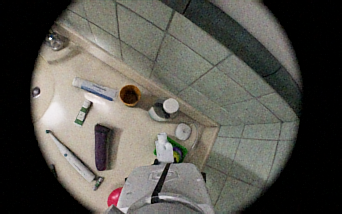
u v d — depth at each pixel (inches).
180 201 3.37
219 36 6.35
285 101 7.58
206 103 14.23
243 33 5.66
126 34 10.56
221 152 14.50
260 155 9.77
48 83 20.35
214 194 11.45
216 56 7.84
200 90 12.46
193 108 17.20
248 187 8.86
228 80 9.16
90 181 13.64
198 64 9.38
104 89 17.32
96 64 18.32
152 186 4.64
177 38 8.21
